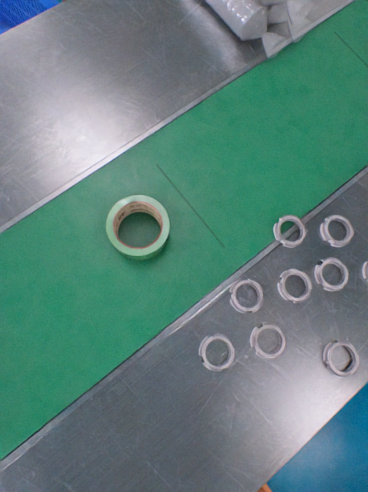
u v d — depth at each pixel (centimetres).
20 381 52.3
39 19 67.7
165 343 55.3
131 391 53.2
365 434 126.6
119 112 64.3
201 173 62.4
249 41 70.1
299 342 56.8
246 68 68.4
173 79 66.8
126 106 64.7
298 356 56.3
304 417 54.2
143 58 67.4
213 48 69.1
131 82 65.9
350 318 58.4
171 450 51.7
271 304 57.9
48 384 52.4
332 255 60.7
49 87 64.4
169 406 53.1
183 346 55.3
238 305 56.3
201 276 58.0
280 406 54.3
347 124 67.0
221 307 57.2
